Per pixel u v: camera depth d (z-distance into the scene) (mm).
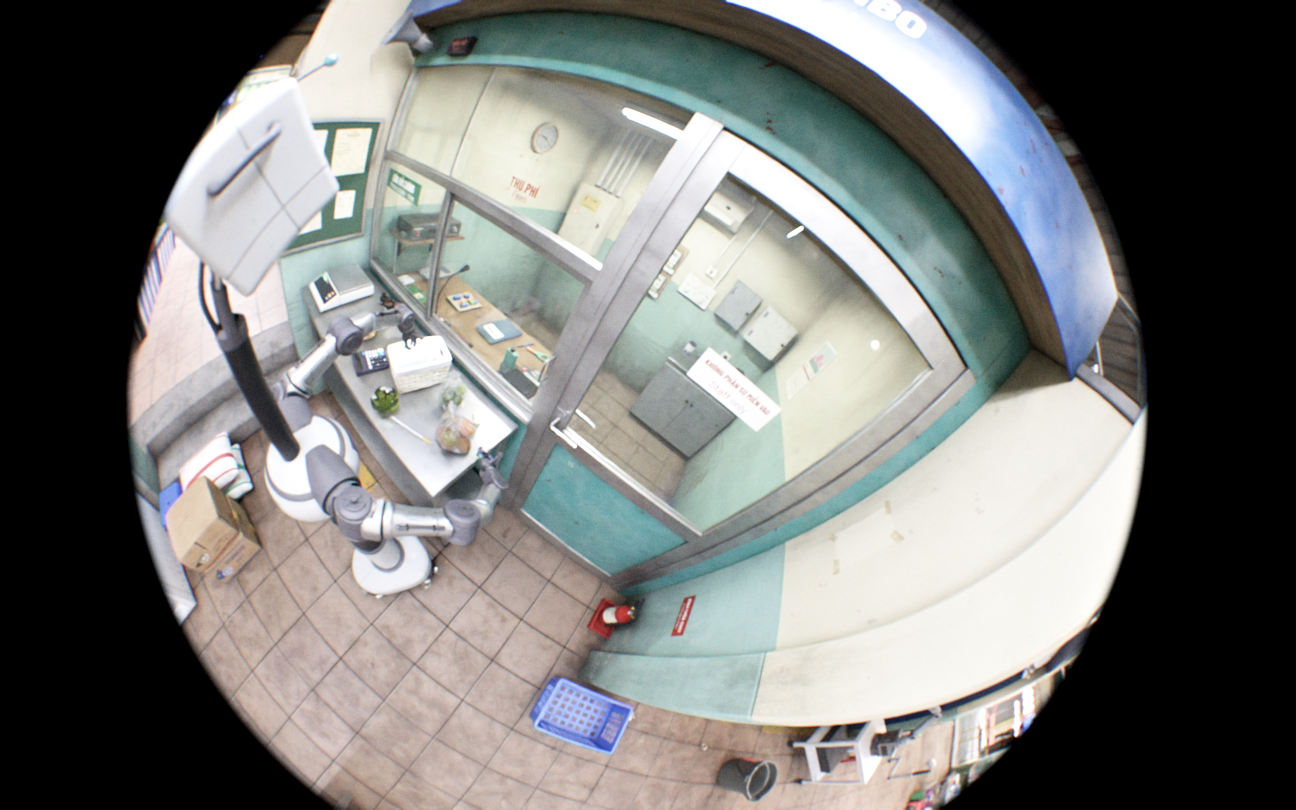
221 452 422
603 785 617
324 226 722
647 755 847
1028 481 205
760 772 733
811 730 1148
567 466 1174
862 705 224
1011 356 321
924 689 152
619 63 392
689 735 1016
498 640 1085
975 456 382
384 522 380
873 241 435
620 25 316
